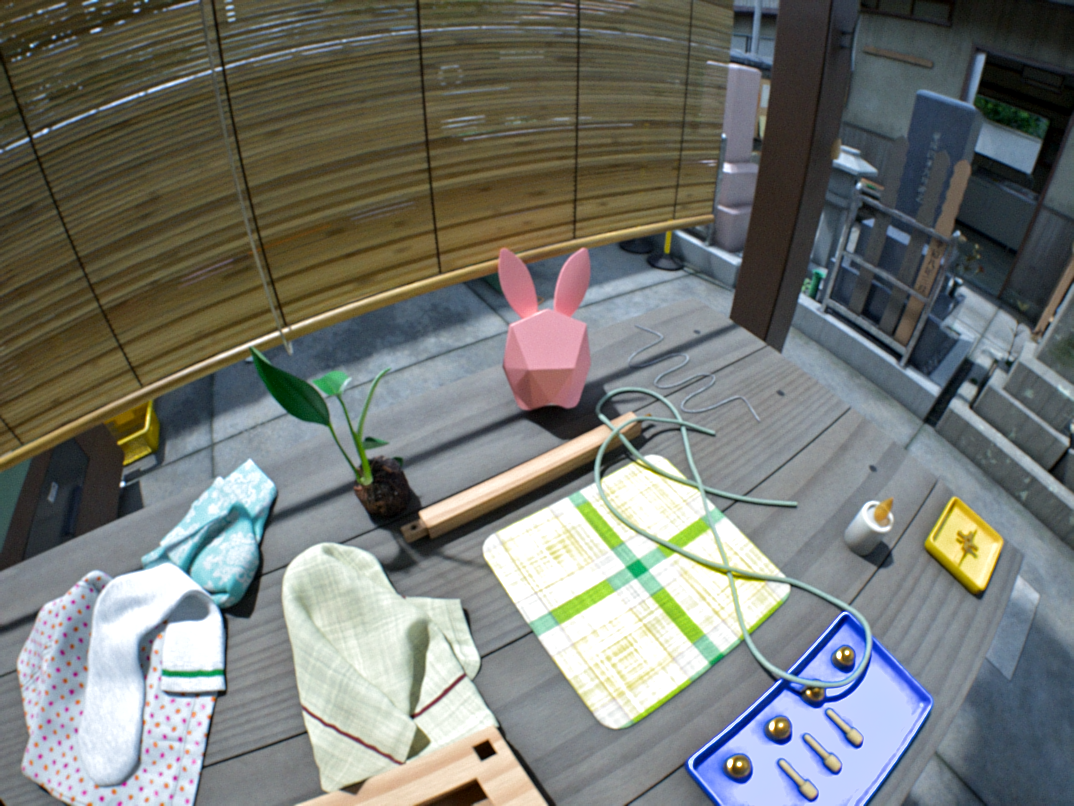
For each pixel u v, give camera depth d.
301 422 1.677
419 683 0.311
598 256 2.721
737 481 0.469
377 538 0.419
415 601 0.362
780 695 0.293
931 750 0.229
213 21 0.222
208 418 1.687
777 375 0.603
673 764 0.264
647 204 0.580
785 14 0.525
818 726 0.267
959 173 1.155
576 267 0.520
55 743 0.195
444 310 2.261
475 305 2.291
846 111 3.382
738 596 0.368
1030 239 2.339
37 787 0.172
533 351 0.497
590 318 2.195
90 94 0.196
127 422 1.614
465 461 0.494
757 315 0.880
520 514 0.444
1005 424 1.352
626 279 2.501
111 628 0.279
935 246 1.375
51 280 0.247
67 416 0.308
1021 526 1.183
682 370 0.609
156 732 0.236
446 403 0.562
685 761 0.266
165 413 1.707
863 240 1.762
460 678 0.311
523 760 0.272
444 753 0.249
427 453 0.502
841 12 0.468
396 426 0.532
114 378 0.328
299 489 0.458
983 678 0.820
